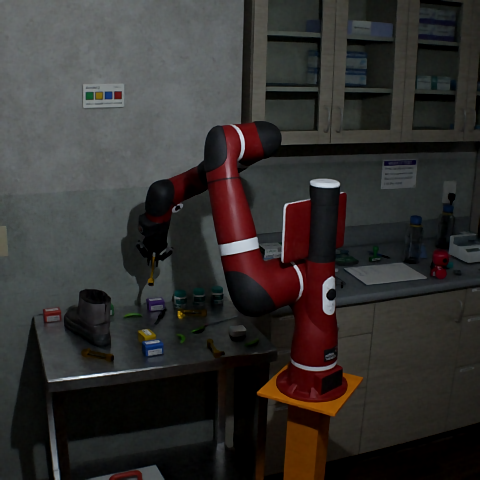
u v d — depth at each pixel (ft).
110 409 8.659
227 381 9.195
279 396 6.035
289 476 6.435
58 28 7.226
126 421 8.791
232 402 9.316
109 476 7.778
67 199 7.762
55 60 7.306
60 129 7.527
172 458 8.668
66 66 7.368
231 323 7.861
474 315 9.430
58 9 7.171
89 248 8.010
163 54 7.736
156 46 7.682
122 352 7.015
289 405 6.246
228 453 8.827
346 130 8.860
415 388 9.368
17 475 8.409
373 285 8.852
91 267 8.079
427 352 9.268
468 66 9.324
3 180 7.432
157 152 8.017
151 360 6.860
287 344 8.347
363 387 9.010
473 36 9.229
